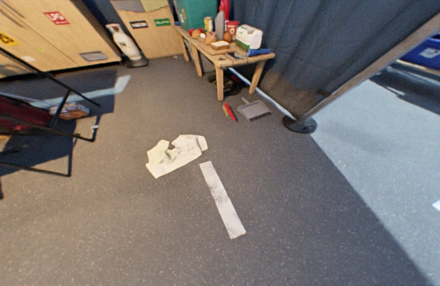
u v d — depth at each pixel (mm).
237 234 491
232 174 643
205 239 485
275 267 434
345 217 517
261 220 519
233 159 697
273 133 805
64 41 1133
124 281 423
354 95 1033
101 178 648
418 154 686
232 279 419
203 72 1326
